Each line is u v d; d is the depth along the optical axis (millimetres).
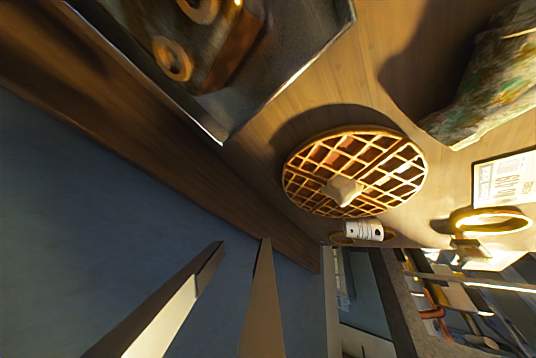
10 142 80
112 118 111
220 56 71
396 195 151
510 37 54
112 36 92
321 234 326
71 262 84
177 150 149
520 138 95
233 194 195
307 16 76
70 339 76
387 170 130
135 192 122
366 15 72
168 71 74
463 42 70
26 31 87
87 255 90
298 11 75
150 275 112
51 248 80
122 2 59
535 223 147
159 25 62
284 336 205
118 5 60
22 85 80
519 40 53
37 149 87
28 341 67
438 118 85
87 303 84
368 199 173
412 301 313
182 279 56
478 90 68
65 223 87
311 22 77
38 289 73
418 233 222
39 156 87
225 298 155
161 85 109
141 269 109
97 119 104
